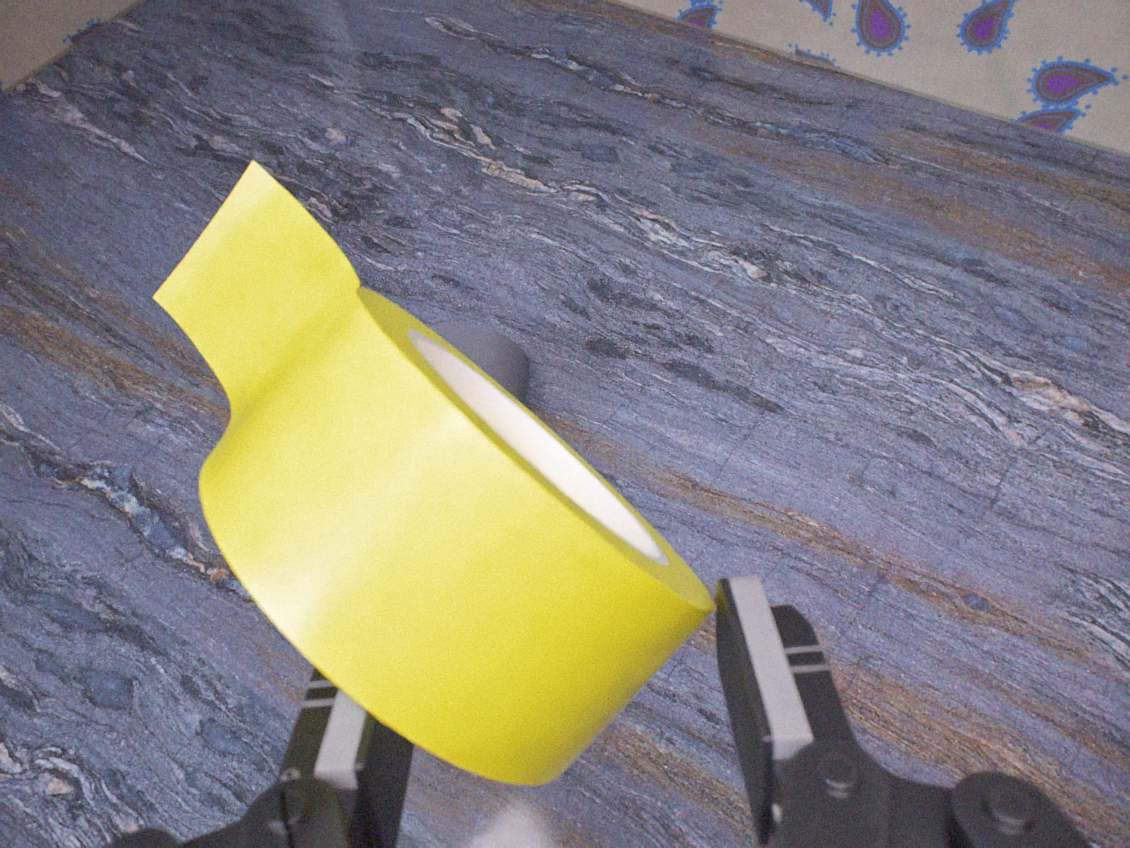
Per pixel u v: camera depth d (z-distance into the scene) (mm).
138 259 723
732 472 574
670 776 475
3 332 689
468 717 124
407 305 675
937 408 590
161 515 588
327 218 735
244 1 923
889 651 503
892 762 471
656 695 499
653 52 826
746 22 806
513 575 119
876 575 529
